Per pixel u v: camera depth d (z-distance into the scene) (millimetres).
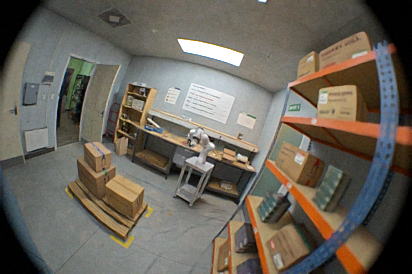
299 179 641
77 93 2563
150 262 734
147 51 2545
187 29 1338
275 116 2433
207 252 1164
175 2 692
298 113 1546
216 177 3289
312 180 633
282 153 957
